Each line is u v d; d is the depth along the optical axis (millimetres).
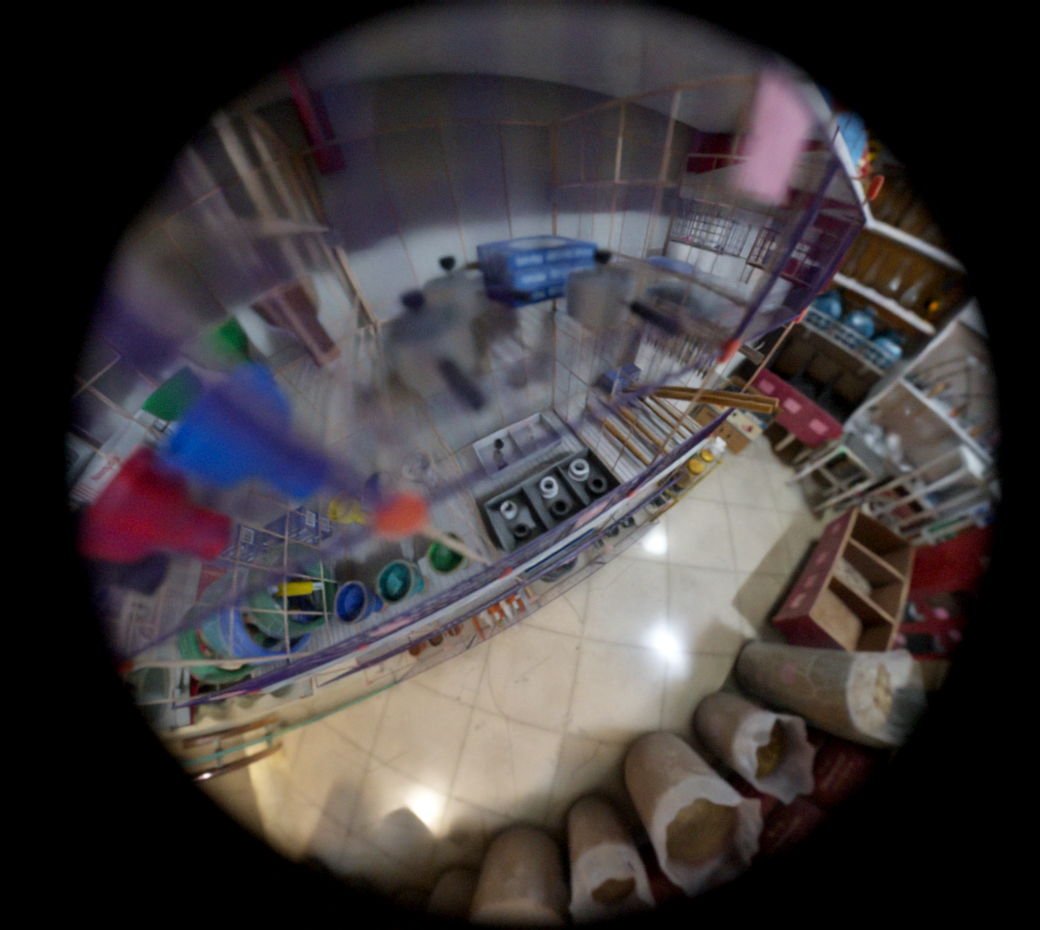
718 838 255
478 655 925
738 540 1125
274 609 256
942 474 585
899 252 470
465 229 289
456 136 188
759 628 850
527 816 513
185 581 55
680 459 577
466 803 544
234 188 110
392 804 511
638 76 130
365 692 803
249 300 197
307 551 110
